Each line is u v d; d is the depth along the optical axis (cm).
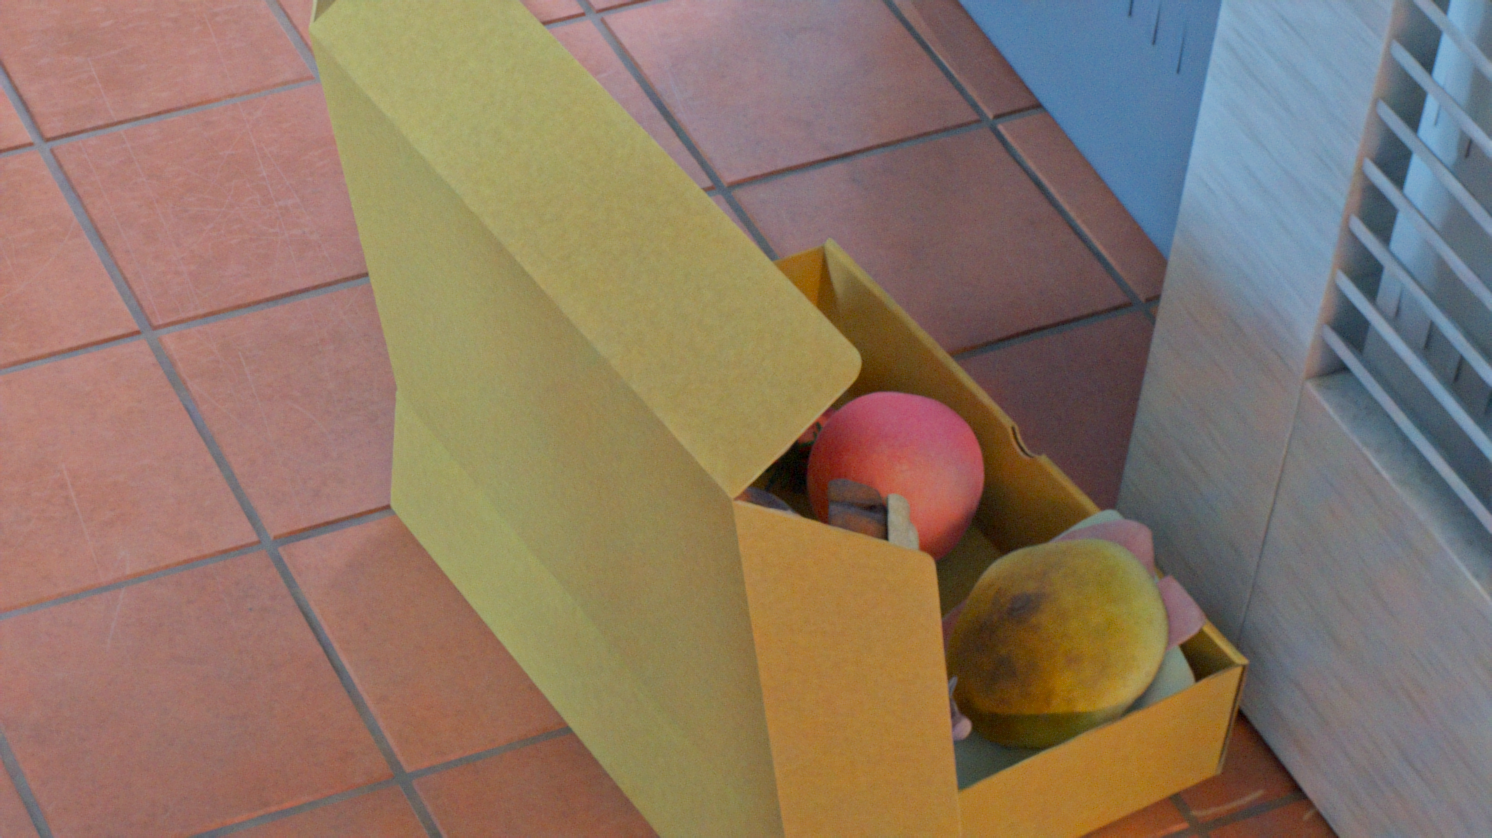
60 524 192.2
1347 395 171.5
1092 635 176.7
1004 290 206.4
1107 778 177.3
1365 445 169.2
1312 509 174.0
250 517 193.2
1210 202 175.8
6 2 221.8
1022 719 177.6
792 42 221.1
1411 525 166.8
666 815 177.3
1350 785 176.3
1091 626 176.9
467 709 184.2
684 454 153.5
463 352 174.9
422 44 167.6
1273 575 178.4
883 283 206.6
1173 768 179.8
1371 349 191.0
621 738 178.9
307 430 197.4
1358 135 163.6
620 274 157.7
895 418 186.4
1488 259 179.4
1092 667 176.3
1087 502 184.5
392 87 167.5
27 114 215.1
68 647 186.3
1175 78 201.7
